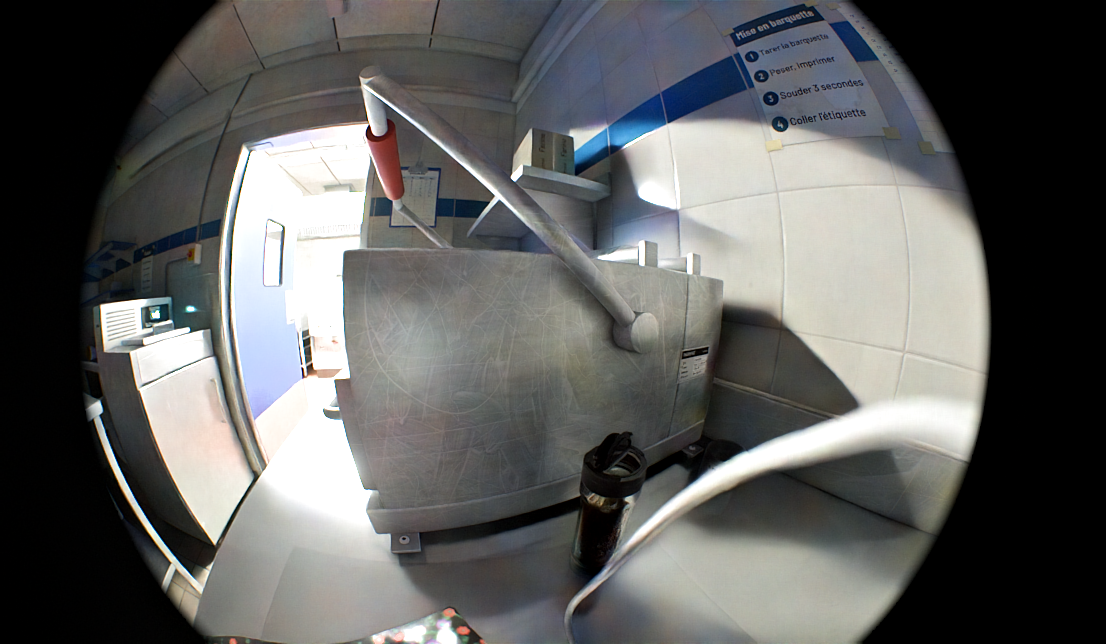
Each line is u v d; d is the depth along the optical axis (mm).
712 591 104
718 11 148
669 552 163
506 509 212
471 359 182
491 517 207
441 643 75
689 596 108
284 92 573
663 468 299
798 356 233
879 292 114
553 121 820
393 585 122
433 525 184
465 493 193
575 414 225
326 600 79
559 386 214
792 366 241
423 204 1091
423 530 181
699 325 287
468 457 190
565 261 182
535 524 220
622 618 104
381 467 162
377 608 94
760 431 269
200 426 458
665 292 252
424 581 135
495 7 637
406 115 122
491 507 205
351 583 108
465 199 1188
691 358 286
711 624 72
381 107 138
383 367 158
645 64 378
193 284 565
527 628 102
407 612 99
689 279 268
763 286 283
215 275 652
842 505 108
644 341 212
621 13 360
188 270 529
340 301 3321
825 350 194
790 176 206
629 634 88
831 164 139
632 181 514
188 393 420
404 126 987
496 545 189
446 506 188
